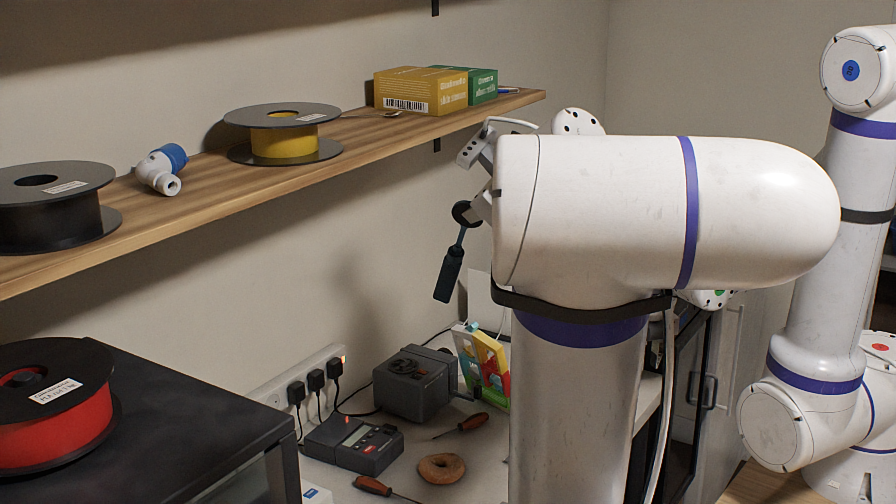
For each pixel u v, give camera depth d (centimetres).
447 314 230.3
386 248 200.9
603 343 69.3
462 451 176.2
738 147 64.5
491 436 181.2
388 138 156.4
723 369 245.3
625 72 287.0
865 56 118.9
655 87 283.0
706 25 268.0
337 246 185.4
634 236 63.1
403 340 214.3
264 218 164.9
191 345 154.9
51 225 105.6
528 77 244.4
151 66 136.6
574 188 63.3
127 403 105.8
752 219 62.1
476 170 229.3
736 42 264.6
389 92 177.6
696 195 62.5
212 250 155.1
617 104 291.9
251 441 97.9
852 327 136.4
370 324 201.1
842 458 157.7
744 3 259.8
